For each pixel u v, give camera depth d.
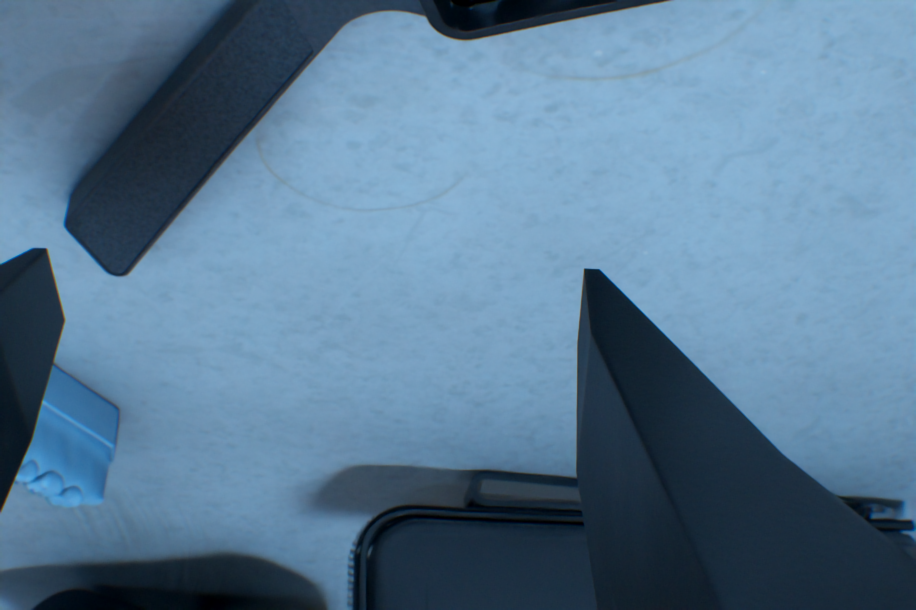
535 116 0.256
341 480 0.402
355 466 0.393
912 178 0.269
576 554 0.379
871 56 0.237
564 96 0.251
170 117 0.243
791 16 0.230
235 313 0.320
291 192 0.279
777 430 0.370
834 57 0.238
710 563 0.075
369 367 0.342
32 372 0.124
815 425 0.367
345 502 0.417
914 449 0.381
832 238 0.288
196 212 0.285
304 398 0.357
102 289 0.312
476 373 0.343
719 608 0.071
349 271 0.304
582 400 0.116
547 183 0.274
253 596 0.498
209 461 0.393
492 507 0.388
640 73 0.244
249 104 0.240
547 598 0.369
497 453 0.384
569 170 0.270
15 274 0.119
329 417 0.366
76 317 0.324
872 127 0.255
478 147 0.265
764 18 0.230
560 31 0.236
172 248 0.297
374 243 0.294
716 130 0.258
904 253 0.293
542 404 0.357
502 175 0.272
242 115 0.243
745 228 0.286
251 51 0.228
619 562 0.101
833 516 0.080
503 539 0.378
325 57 0.243
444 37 0.238
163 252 0.298
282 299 0.315
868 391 0.350
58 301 0.131
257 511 0.425
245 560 0.465
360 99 0.253
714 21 0.232
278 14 0.220
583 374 0.117
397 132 0.261
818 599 0.071
